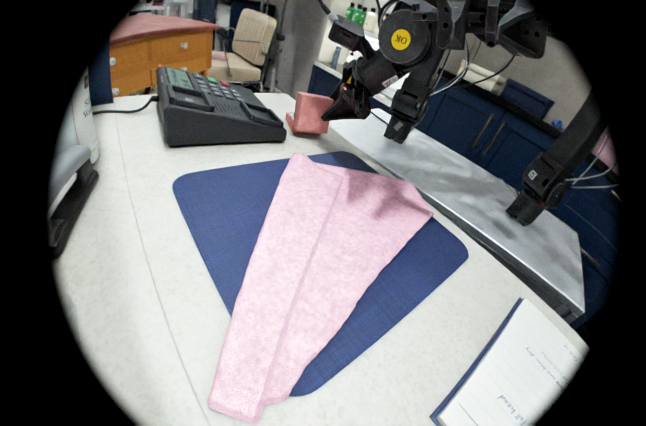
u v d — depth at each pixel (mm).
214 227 251
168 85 316
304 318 202
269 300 201
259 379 159
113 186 253
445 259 313
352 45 343
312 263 246
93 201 230
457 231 373
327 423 156
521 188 1044
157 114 392
